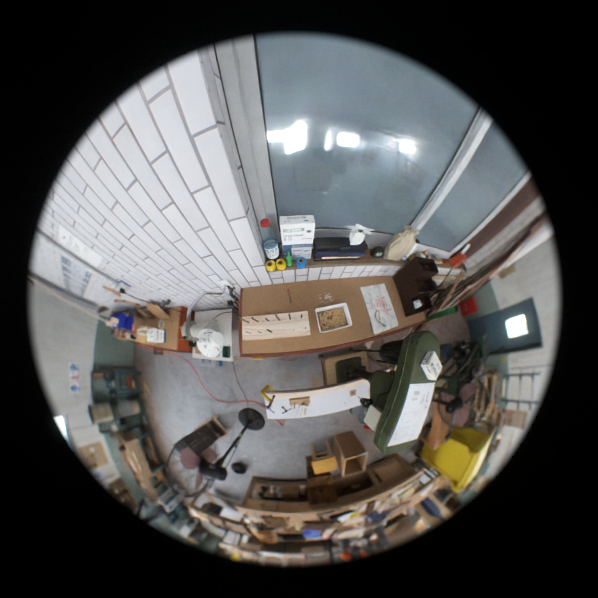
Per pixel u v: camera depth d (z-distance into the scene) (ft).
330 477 1.656
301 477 2.355
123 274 0.947
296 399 2.630
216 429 3.214
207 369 4.874
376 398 1.562
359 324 2.044
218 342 1.217
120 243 0.519
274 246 1.584
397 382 1.168
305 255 1.842
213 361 4.517
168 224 0.744
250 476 2.243
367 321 2.056
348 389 2.749
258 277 2.083
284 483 1.968
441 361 4.189
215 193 0.684
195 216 0.812
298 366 5.018
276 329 1.935
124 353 3.627
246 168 0.721
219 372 4.857
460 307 5.376
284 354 1.916
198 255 1.313
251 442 3.435
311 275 2.215
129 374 3.030
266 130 0.450
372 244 1.994
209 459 1.192
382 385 1.610
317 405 2.628
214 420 3.451
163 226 0.731
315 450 3.247
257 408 4.258
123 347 3.683
